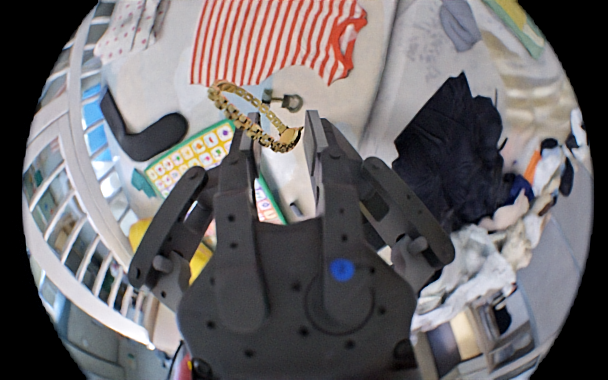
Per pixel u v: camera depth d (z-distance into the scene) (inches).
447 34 6.24
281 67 9.25
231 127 10.71
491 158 12.50
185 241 2.46
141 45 4.95
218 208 2.09
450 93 9.41
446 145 11.87
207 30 6.66
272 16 6.93
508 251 13.51
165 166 11.54
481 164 13.26
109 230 10.81
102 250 54.53
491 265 14.83
